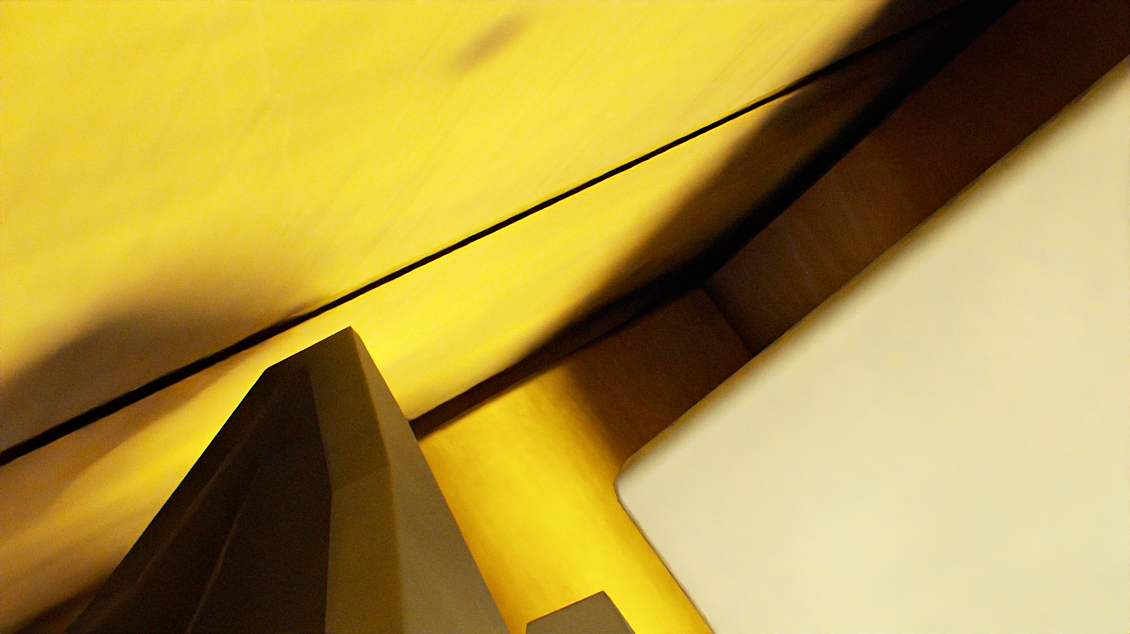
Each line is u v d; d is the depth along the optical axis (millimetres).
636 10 158
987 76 266
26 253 118
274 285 164
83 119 105
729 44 192
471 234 202
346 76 127
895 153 283
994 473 189
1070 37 254
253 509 152
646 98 190
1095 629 188
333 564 115
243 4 105
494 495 277
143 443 187
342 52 122
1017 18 259
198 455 209
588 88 171
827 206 297
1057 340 177
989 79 266
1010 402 184
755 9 185
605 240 252
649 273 307
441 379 270
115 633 135
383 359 228
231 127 121
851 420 201
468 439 280
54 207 114
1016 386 183
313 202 149
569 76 163
